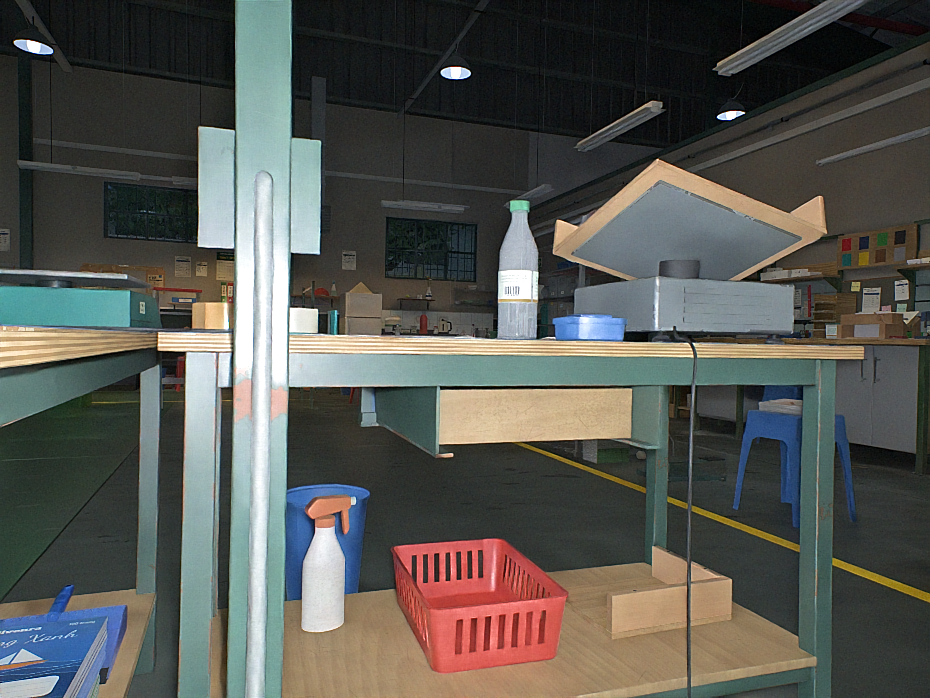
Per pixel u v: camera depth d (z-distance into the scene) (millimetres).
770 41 4287
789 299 1307
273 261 755
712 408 5791
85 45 9411
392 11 10836
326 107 10403
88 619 976
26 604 1447
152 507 1507
